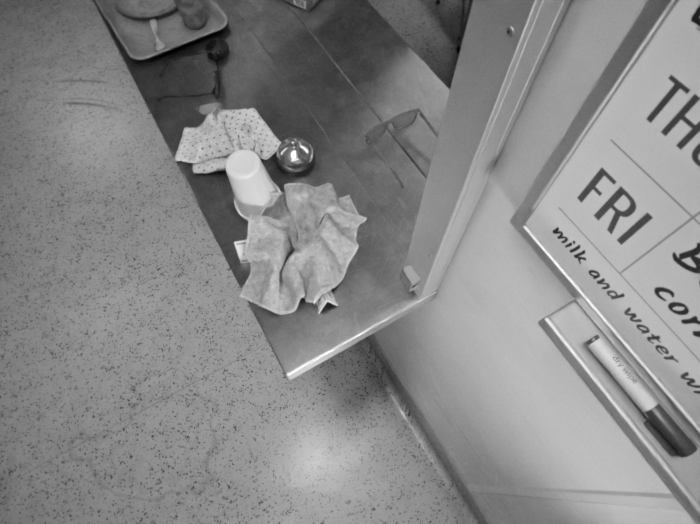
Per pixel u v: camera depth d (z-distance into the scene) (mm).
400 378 1517
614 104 330
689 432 410
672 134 302
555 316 463
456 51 2435
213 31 1113
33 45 2435
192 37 1125
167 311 1782
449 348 939
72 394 1642
